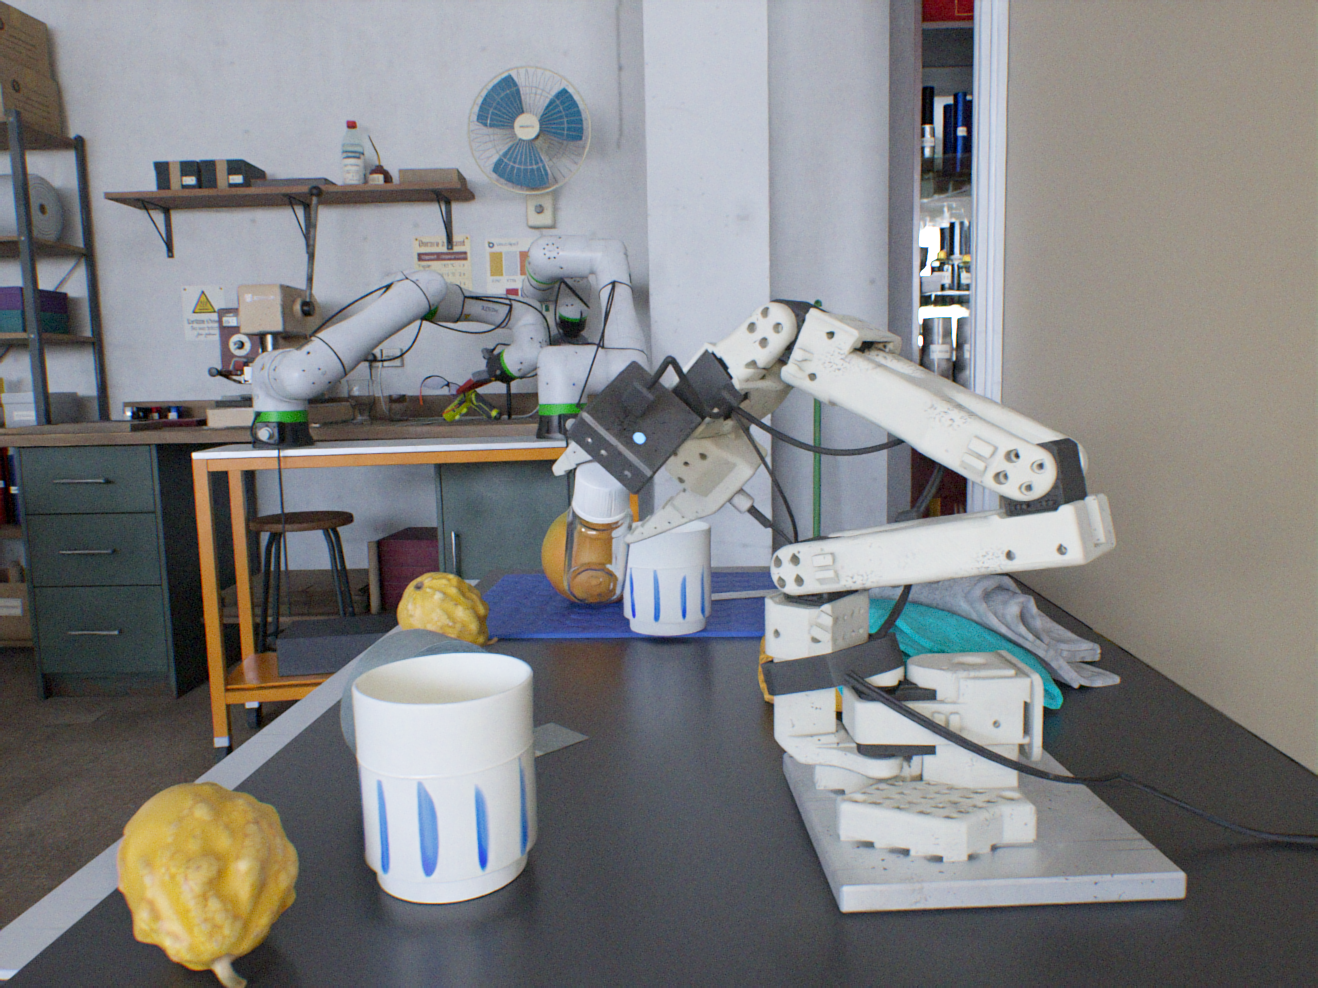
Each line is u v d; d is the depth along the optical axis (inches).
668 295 111.80
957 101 116.58
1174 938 14.73
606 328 105.90
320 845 18.37
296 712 26.38
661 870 17.14
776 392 18.95
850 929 15.16
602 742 23.33
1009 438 14.95
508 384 131.22
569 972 14.22
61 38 135.48
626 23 132.76
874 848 16.76
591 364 100.17
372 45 134.21
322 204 136.83
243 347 127.60
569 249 109.18
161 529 116.70
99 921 15.89
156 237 138.35
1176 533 26.58
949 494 112.42
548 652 31.32
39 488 116.59
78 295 139.71
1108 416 31.04
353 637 99.31
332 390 140.14
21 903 71.98
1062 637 29.21
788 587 17.68
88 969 14.57
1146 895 15.70
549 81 134.01
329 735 24.23
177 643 119.50
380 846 16.16
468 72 134.22
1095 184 31.80
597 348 99.86
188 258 138.55
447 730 15.64
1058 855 16.37
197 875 13.65
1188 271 25.67
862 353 17.91
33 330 125.84
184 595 121.35
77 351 140.69
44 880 75.33
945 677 17.53
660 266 111.43
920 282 111.03
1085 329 32.85
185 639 121.39
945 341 112.45
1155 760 21.49
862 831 16.89
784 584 18.01
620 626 33.82
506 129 134.96
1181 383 26.16
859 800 17.30
